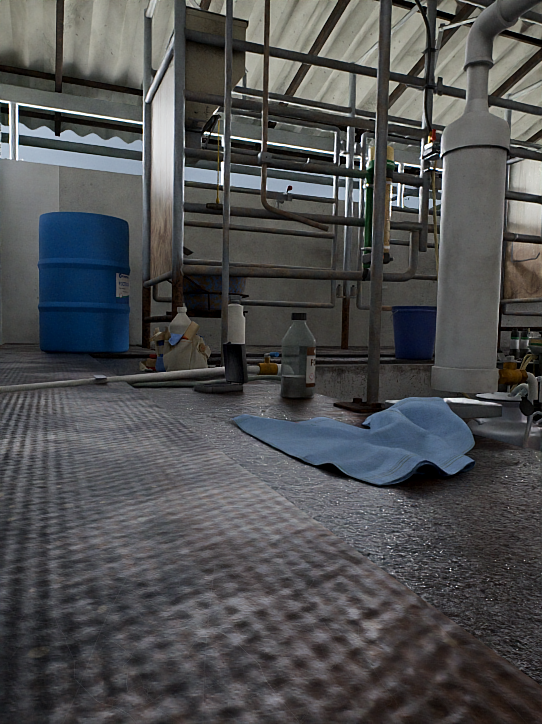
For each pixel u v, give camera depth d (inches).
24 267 140.23
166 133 105.31
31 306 141.47
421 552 13.87
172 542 12.36
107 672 7.68
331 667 7.90
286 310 167.98
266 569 11.07
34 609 9.33
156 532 12.94
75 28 131.49
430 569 12.88
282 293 167.09
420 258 184.78
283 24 135.17
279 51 97.29
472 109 33.31
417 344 112.33
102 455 20.52
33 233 140.45
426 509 17.25
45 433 24.44
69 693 7.22
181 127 91.80
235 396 44.95
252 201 161.52
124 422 27.65
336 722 6.79
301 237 168.12
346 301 141.89
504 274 161.51
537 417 104.98
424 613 9.47
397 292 182.35
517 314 164.01
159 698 7.16
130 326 151.05
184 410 36.79
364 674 7.75
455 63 152.97
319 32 138.13
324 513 16.67
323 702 7.15
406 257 182.69
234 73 97.53
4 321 139.40
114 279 97.46
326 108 136.40
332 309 173.81
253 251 162.71
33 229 140.39
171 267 101.78
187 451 21.47
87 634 8.61
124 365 77.86
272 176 193.33
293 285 168.26
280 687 7.43
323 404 41.21
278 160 98.79
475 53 33.04
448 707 7.10
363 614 9.39
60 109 142.46
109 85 146.73
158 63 144.61
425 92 109.11
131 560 11.37
